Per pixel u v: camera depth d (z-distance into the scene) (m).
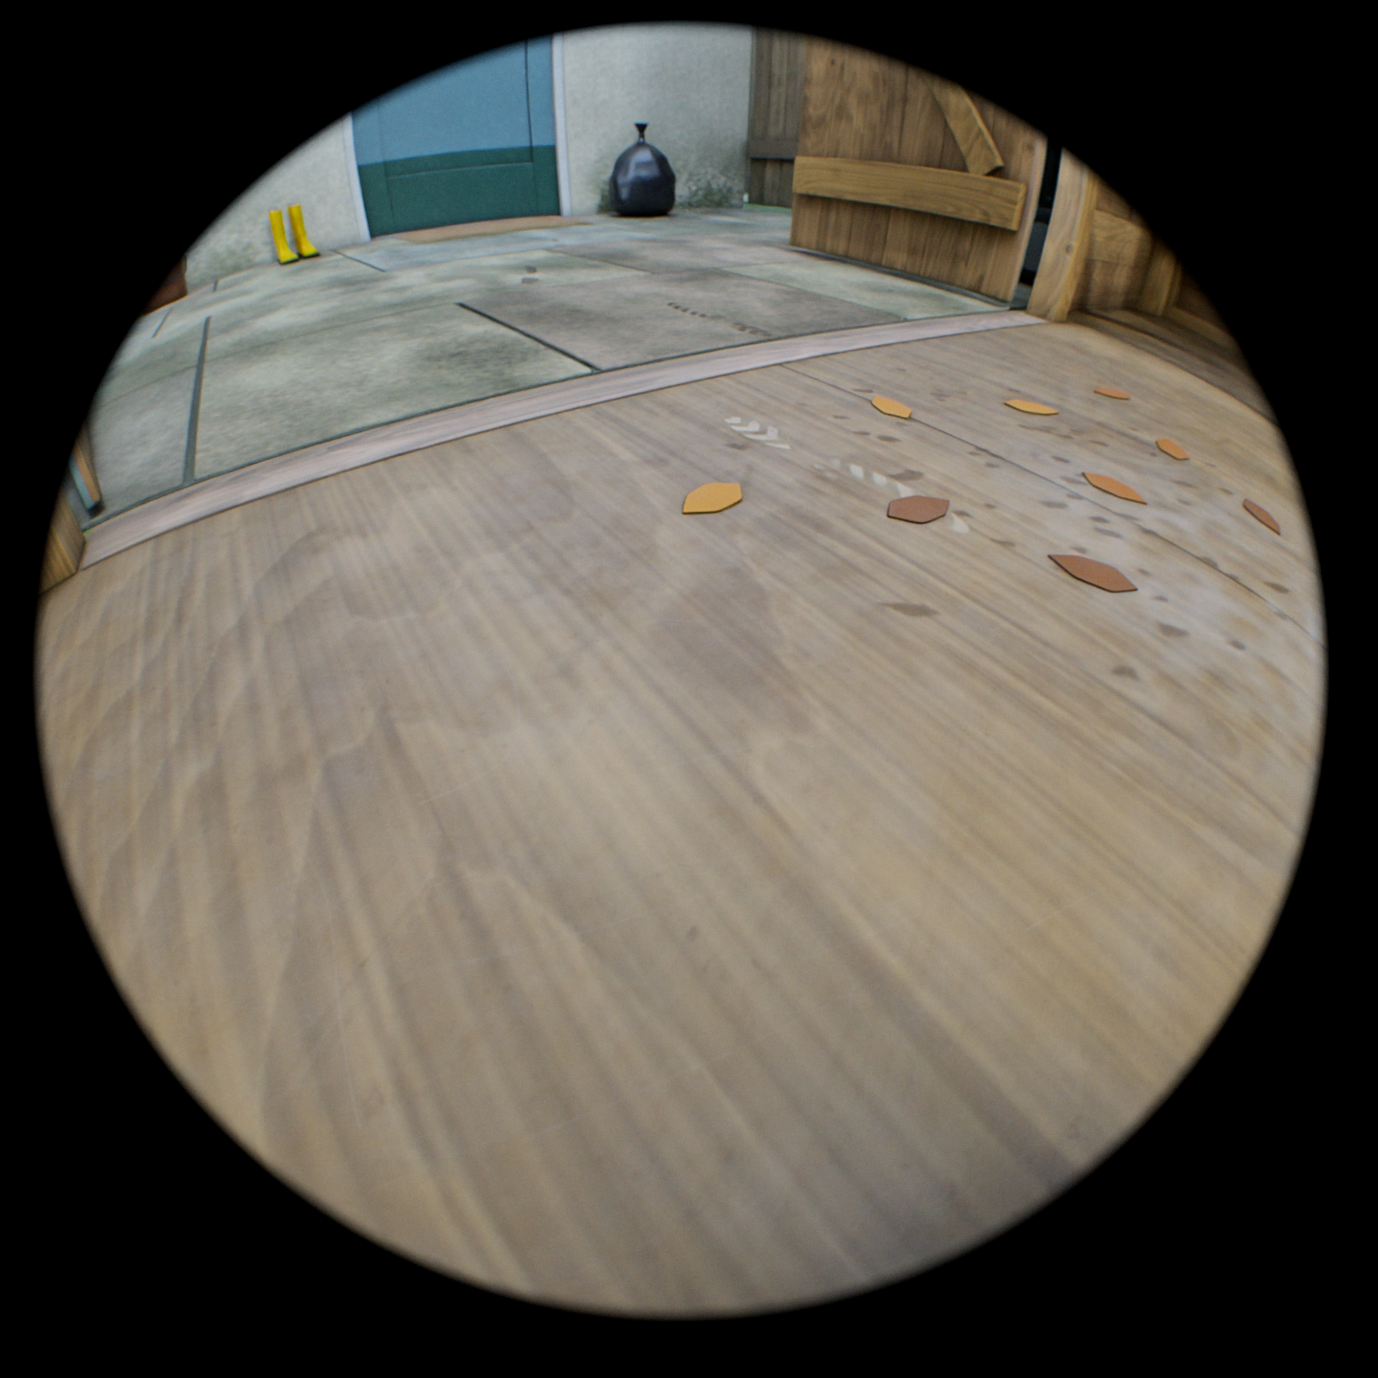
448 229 1.978
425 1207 0.139
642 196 2.135
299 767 0.250
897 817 0.237
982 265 1.036
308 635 0.315
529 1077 0.168
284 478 0.455
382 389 0.618
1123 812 0.237
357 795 0.241
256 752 0.255
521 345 0.734
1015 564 0.375
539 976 0.191
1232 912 0.199
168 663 0.298
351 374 0.667
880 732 0.270
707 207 2.669
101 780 0.238
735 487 0.440
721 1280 0.129
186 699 0.278
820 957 0.196
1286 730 0.269
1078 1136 0.149
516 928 0.202
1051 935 0.199
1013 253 0.969
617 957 0.196
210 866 0.213
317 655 0.303
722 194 2.663
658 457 0.482
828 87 1.133
